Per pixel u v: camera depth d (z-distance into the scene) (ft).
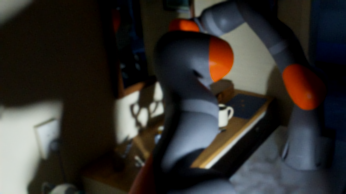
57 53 3.933
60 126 4.115
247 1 4.061
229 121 5.878
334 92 14.724
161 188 2.191
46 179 4.058
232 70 7.165
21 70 3.596
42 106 3.869
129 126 5.174
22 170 3.776
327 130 4.860
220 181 2.362
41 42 3.743
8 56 3.458
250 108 6.363
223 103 6.549
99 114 4.621
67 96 4.137
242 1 4.089
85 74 4.320
